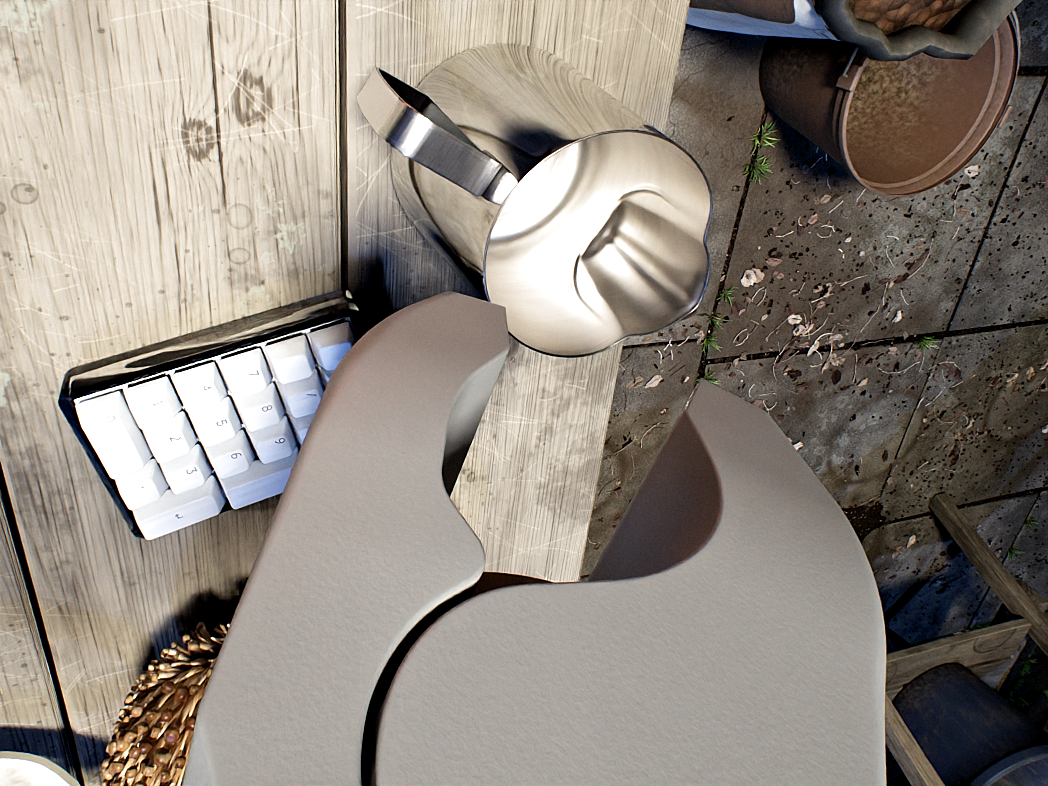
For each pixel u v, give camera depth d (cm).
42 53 27.9
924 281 163.8
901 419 183.7
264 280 34.5
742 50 125.2
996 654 182.0
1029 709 287.9
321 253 34.7
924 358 175.8
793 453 14.0
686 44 121.7
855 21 73.7
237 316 34.9
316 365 35.5
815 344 162.5
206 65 29.7
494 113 26.6
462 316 14.6
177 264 33.0
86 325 33.0
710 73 125.4
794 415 171.3
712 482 11.9
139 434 33.6
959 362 180.4
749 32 101.9
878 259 156.7
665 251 30.0
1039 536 231.8
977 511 214.2
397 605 8.1
